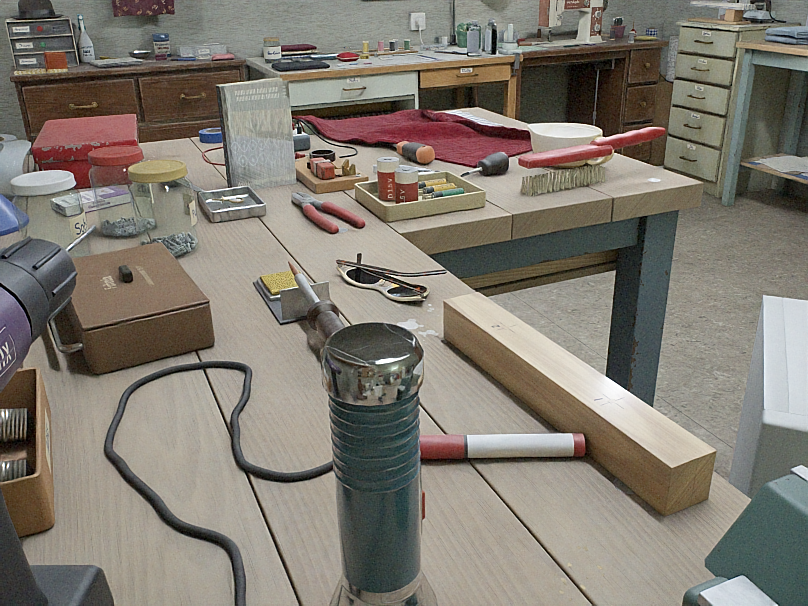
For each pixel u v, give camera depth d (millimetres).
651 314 1311
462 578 465
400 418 339
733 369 2436
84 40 3420
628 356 1338
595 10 4066
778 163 3802
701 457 505
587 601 447
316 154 1346
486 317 701
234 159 1212
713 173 4058
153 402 656
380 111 3825
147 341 709
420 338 753
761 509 341
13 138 1409
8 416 583
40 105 3186
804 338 987
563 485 543
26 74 3137
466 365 703
